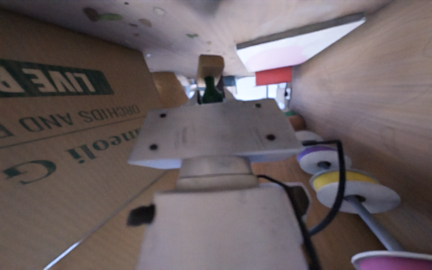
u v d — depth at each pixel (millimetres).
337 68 300
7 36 119
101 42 188
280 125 93
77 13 134
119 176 211
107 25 159
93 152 179
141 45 224
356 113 245
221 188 65
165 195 60
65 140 155
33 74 133
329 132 342
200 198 53
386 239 123
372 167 213
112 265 168
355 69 244
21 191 127
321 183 184
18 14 125
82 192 168
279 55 350
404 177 166
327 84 345
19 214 125
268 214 54
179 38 214
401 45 165
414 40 151
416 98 151
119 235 191
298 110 610
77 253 160
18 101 125
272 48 283
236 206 51
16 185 124
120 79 213
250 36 238
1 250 117
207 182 68
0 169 117
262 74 590
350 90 259
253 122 97
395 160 176
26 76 129
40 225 137
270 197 60
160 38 207
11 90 121
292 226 63
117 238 187
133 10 139
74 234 161
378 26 196
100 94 187
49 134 143
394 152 177
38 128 136
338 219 240
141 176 248
